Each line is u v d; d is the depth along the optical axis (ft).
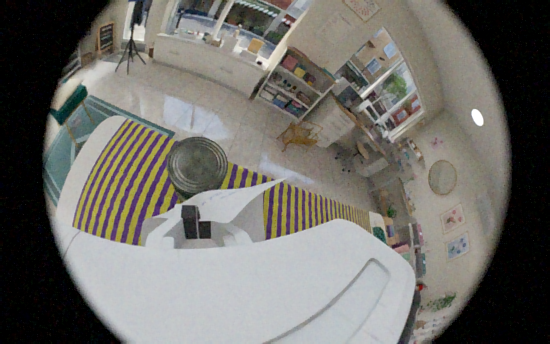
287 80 5.755
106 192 0.304
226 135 4.059
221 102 4.669
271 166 4.471
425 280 2.375
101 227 0.205
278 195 0.991
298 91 5.987
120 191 0.377
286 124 6.345
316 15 2.964
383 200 7.591
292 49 3.828
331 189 5.772
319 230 0.223
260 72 4.643
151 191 0.512
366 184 8.915
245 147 4.256
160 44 2.709
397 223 6.438
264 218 0.837
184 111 3.523
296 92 6.264
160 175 0.582
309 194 1.163
